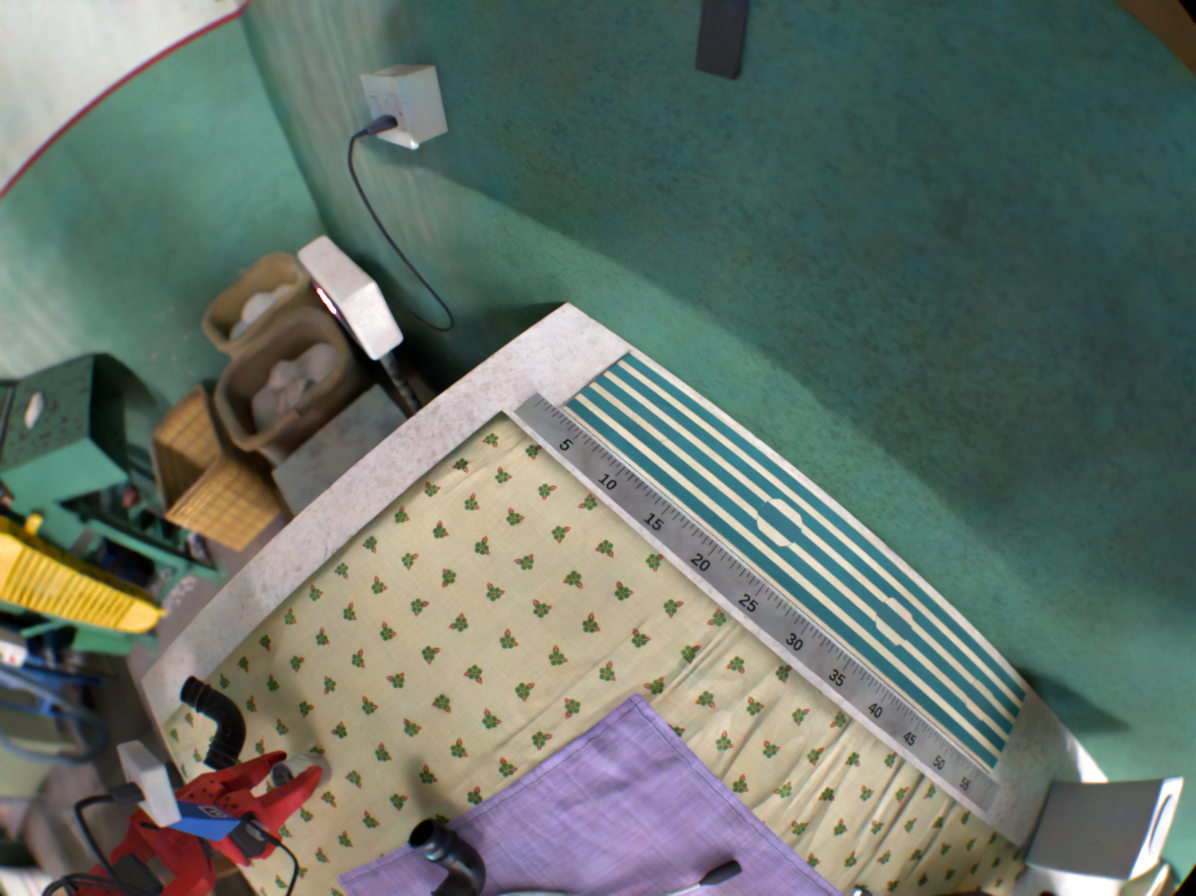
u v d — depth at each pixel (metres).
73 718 0.655
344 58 0.381
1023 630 0.222
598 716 0.263
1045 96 0.061
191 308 0.952
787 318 0.263
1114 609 0.132
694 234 0.271
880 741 0.236
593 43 0.199
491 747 0.251
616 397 0.387
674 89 0.195
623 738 0.254
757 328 0.289
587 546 0.324
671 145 0.229
